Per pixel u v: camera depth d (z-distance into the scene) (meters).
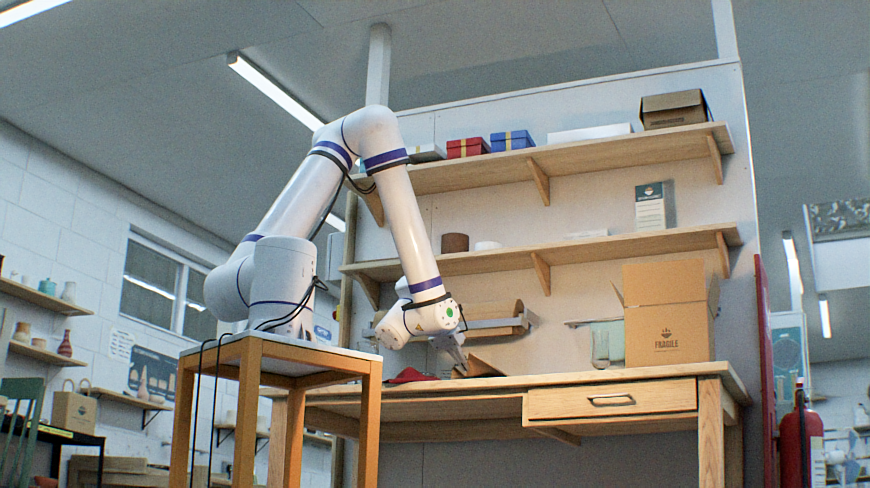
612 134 3.194
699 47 4.134
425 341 3.407
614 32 4.067
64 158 5.537
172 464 2.236
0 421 3.078
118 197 5.967
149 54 4.383
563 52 4.260
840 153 5.094
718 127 3.018
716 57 4.206
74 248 5.545
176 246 6.478
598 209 3.369
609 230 3.325
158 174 5.816
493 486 3.212
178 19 4.082
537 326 3.315
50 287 5.118
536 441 3.199
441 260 3.359
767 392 2.714
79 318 5.517
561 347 3.268
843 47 4.014
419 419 3.306
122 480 5.038
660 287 2.635
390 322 2.803
